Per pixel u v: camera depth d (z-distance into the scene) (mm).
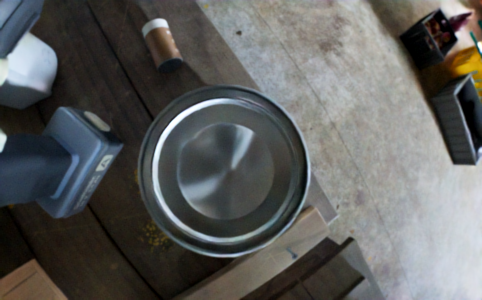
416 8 1329
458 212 1334
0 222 213
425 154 1268
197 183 153
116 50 249
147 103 254
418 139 1260
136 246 246
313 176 281
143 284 245
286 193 162
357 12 1220
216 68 267
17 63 164
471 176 1374
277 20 1130
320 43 1164
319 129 1142
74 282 229
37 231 224
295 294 354
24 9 60
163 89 257
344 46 1188
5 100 185
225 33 1085
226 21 1088
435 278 1286
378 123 1205
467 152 1158
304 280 359
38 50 194
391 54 1248
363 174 1177
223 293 241
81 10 241
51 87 234
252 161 159
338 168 1153
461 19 1009
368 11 1236
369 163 1186
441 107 1230
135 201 248
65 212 194
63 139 184
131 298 241
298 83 1133
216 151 155
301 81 1136
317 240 261
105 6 247
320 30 1168
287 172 162
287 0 1145
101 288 235
